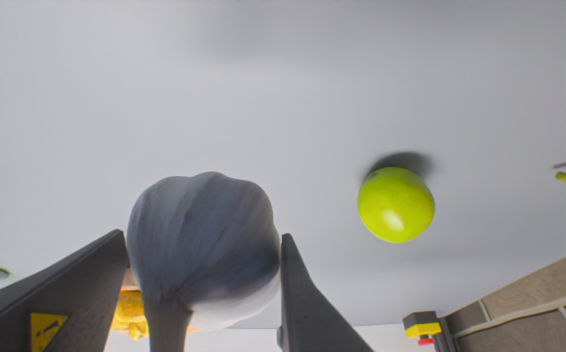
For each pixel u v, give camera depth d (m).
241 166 0.269
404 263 0.461
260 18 0.168
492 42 0.180
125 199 0.302
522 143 0.256
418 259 0.453
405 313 0.733
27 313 0.055
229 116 0.225
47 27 0.163
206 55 0.185
